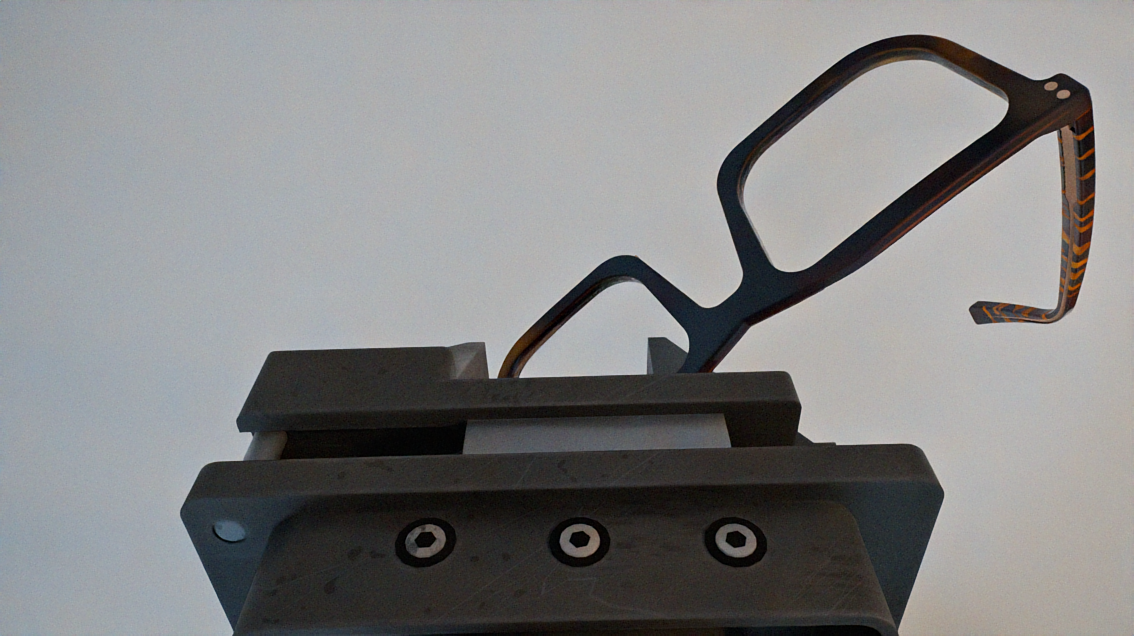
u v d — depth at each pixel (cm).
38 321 41.9
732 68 43.3
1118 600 40.7
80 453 41.3
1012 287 42.2
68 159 42.8
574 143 42.9
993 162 14.0
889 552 11.9
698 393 12.5
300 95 43.1
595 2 43.6
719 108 43.1
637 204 42.6
